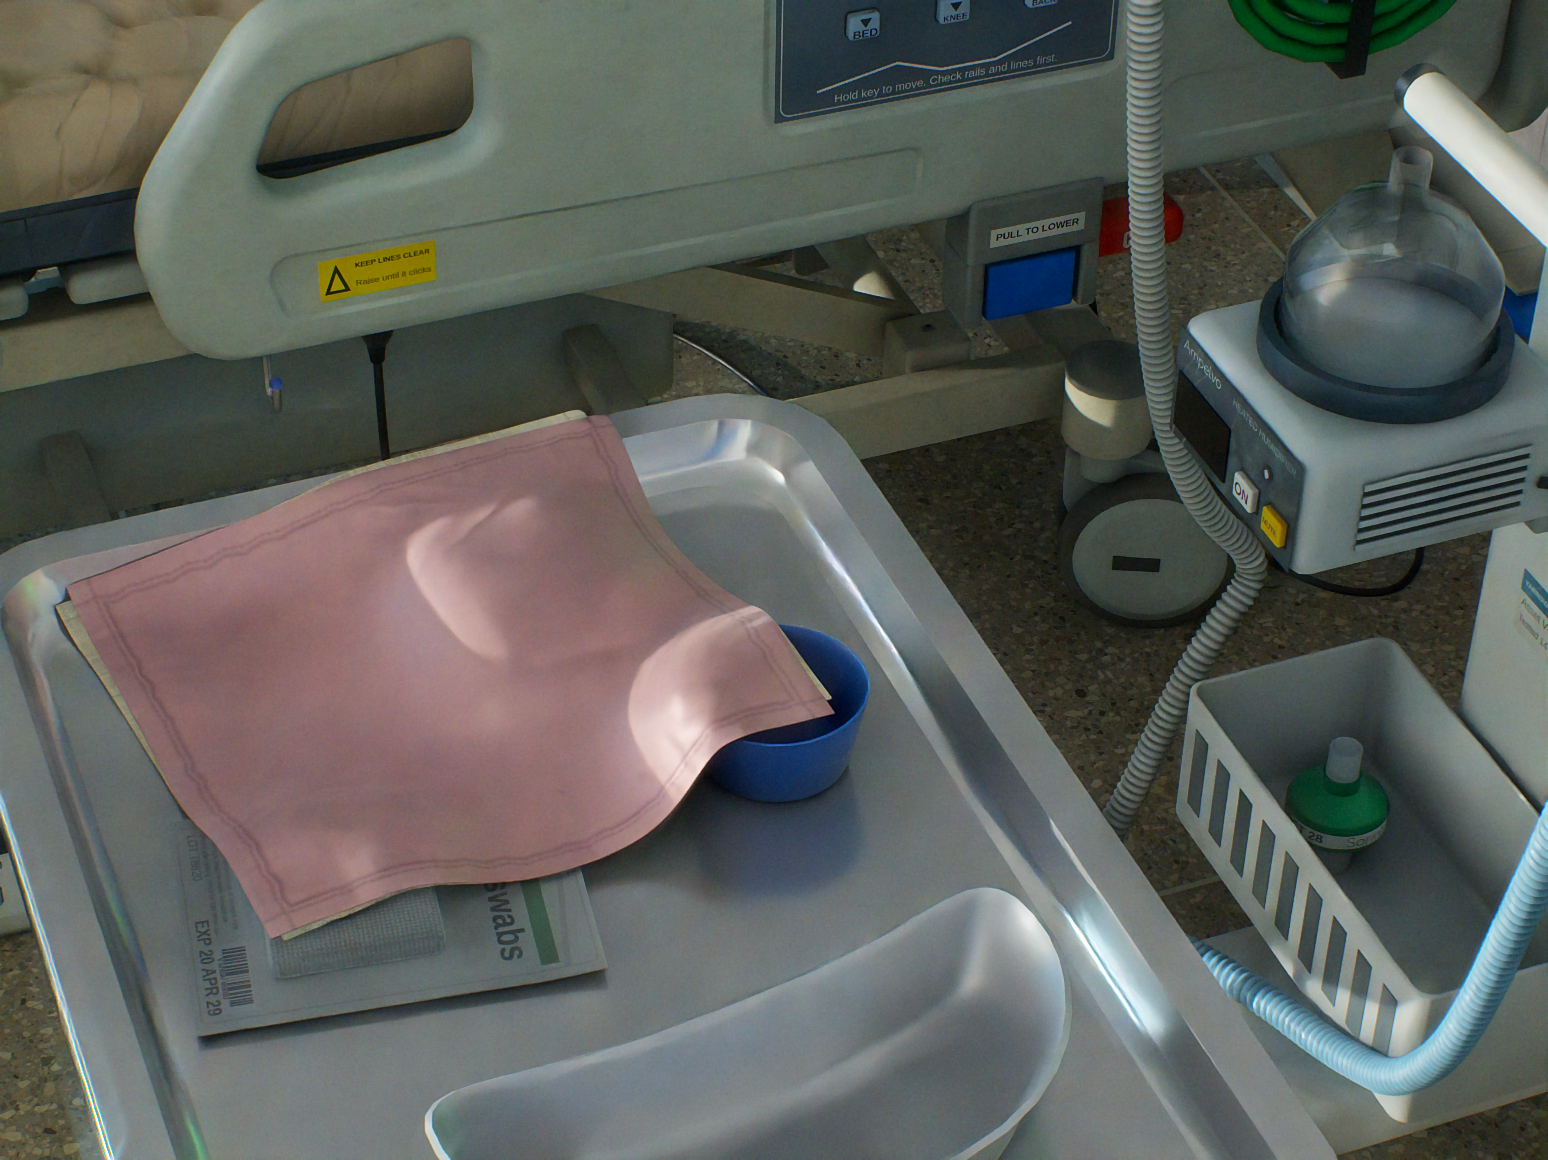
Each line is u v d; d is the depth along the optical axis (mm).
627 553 1189
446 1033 1033
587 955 1054
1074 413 2575
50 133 2016
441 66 2089
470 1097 961
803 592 1208
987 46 2130
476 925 1065
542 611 1157
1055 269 2258
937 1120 1000
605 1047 1029
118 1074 990
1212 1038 1007
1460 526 1771
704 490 1256
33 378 2143
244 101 1950
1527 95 2395
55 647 1177
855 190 2159
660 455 1254
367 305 2070
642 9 2014
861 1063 1016
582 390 2626
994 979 1035
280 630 1183
